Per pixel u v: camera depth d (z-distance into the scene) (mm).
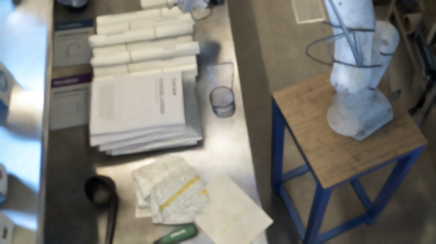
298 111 1663
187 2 1613
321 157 1584
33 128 1150
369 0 1193
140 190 1500
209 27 1862
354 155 1586
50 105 1704
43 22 1294
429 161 2577
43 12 1310
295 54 2902
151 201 1495
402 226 2420
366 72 1280
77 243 1490
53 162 1614
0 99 1138
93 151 1631
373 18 1227
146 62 1740
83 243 1490
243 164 1602
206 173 1589
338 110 1548
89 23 1873
